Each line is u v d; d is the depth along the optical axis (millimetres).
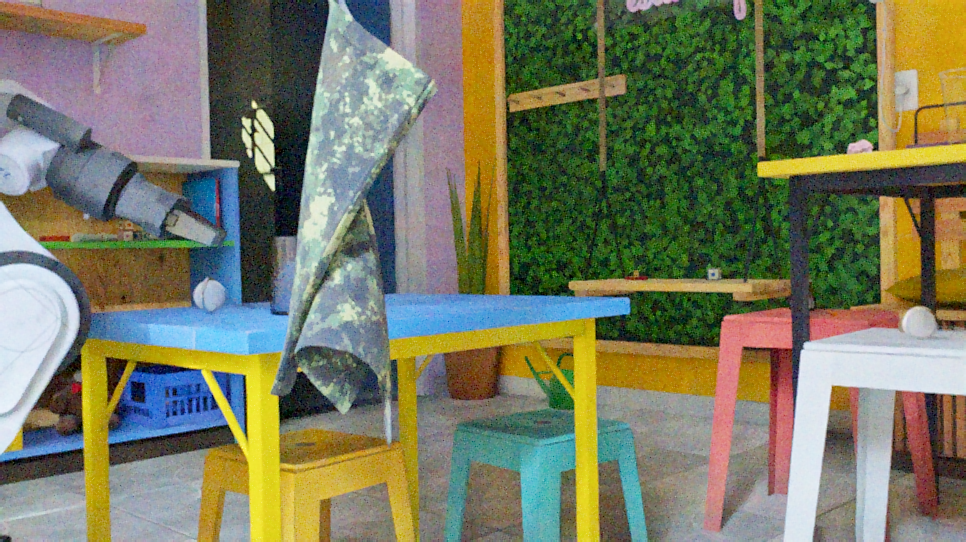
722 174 3272
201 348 1056
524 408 3633
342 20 854
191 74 3248
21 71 2854
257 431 1055
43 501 2377
